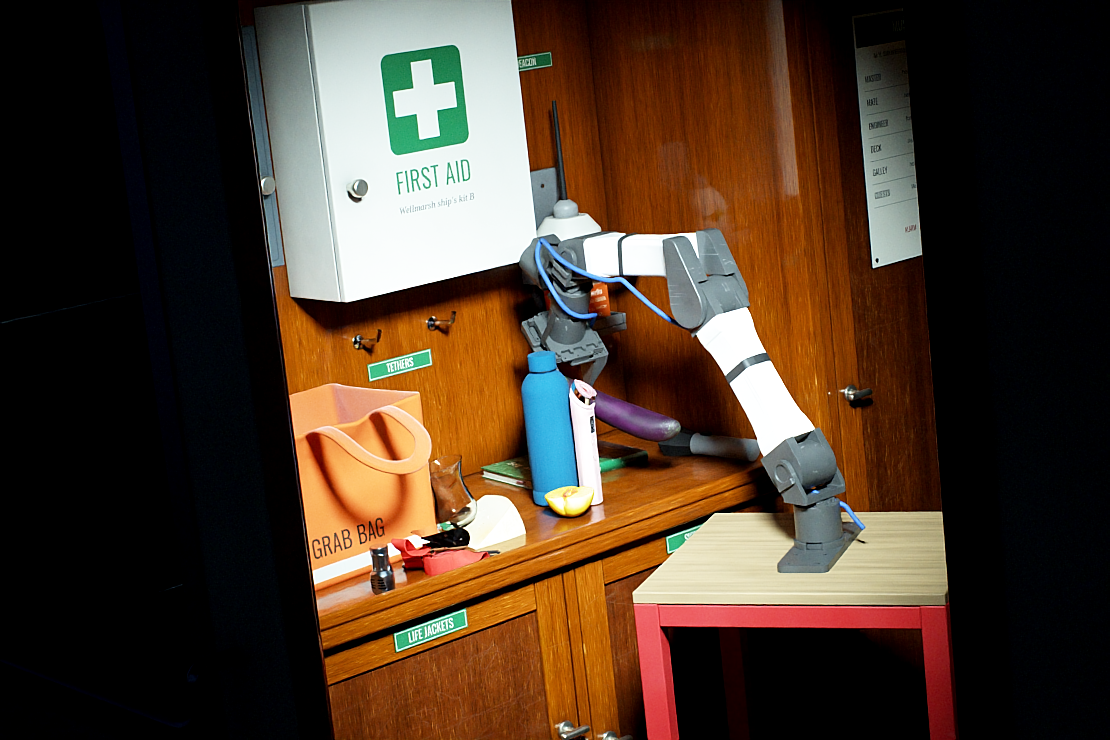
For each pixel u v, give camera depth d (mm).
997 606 1430
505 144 3434
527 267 3390
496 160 3424
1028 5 1324
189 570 2078
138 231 2022
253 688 2042
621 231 3757
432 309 3543
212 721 2105
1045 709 1424
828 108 3473
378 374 3482
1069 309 1347
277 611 1985
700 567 3073
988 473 1414
